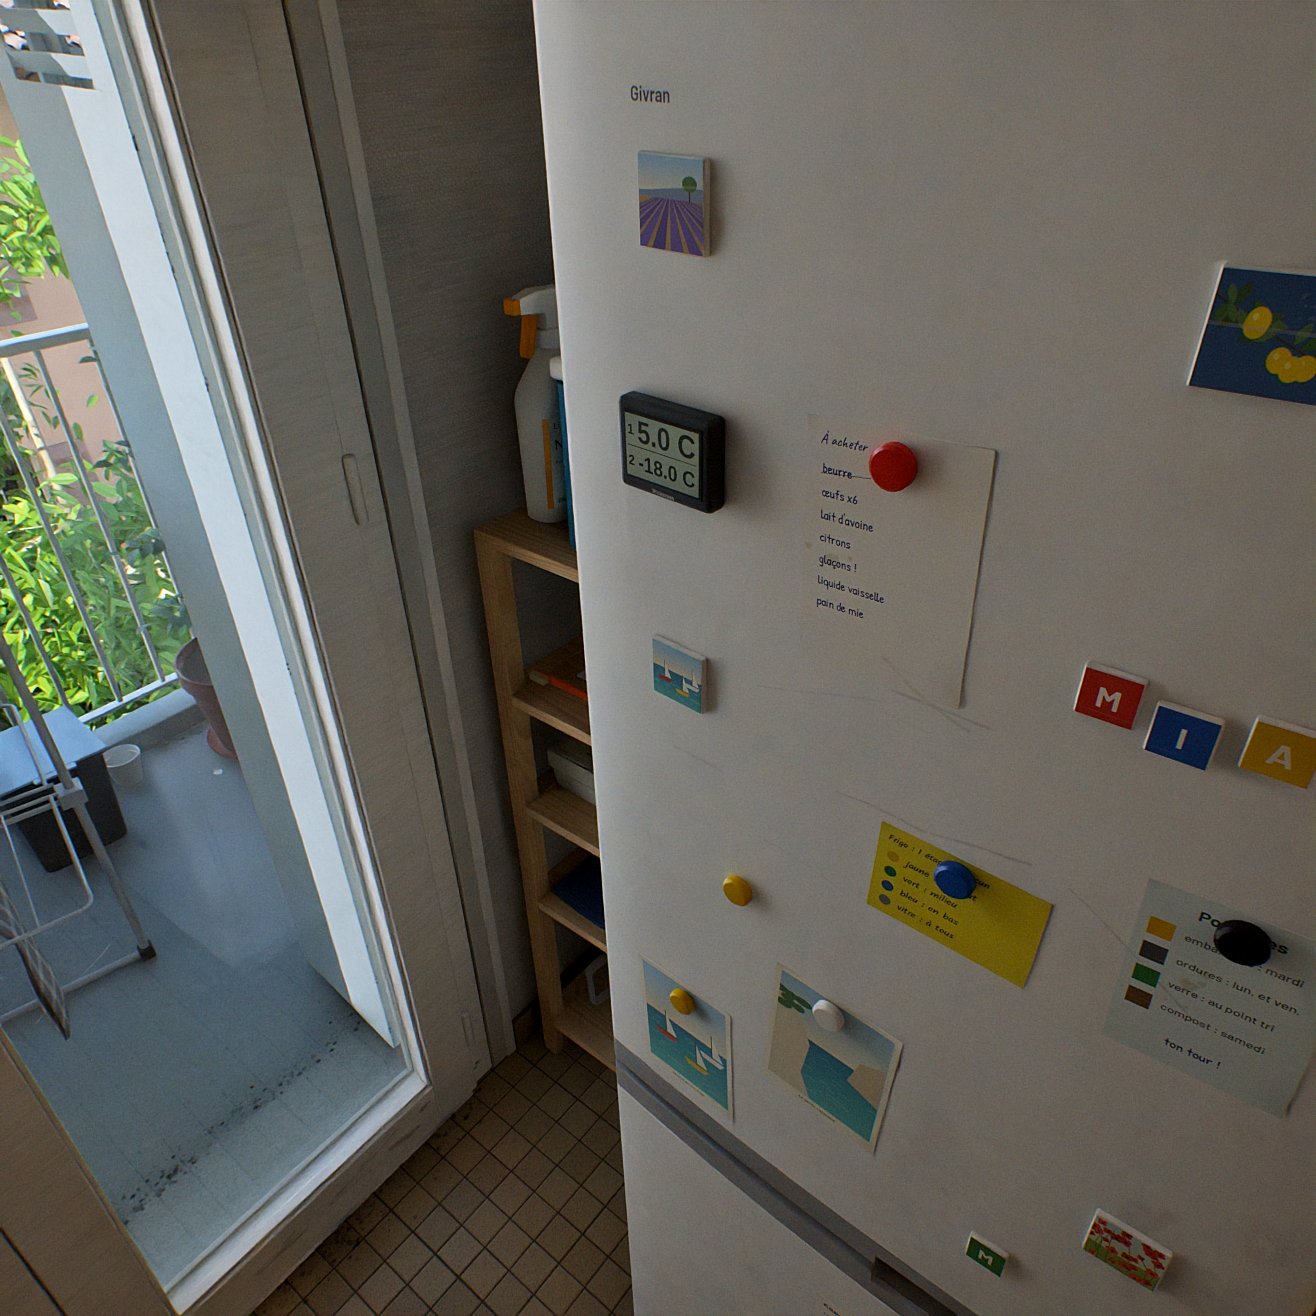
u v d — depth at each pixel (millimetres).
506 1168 1617
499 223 1147
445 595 1279
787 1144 856
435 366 1144
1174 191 366
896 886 623
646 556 640
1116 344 401
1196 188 362
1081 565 452
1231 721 444
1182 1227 612
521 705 1328
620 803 796
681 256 517
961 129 401
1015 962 590
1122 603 449
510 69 1090
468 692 1378
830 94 429
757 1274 1009
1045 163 388
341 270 1007
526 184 1159
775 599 580
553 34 513
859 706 575
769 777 655
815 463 518
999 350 431
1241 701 438
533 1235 1530
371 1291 1472
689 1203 1047
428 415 1160
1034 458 443
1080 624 466
